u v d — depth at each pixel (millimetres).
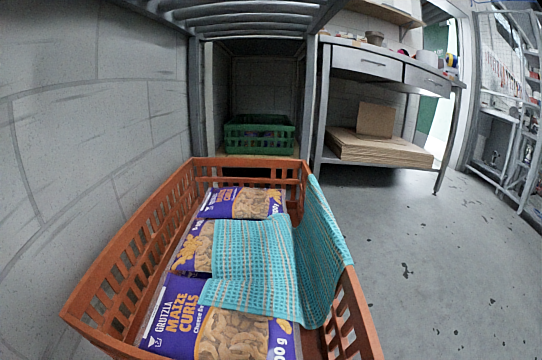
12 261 96
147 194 507
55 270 181
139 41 353
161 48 464
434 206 1012
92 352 200
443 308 414
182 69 642
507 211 884
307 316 313
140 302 311
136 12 283
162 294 292
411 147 1135
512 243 554
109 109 317
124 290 267
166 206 464
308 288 375
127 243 295
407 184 1305
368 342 147
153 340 204
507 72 936
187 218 597
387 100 1491
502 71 969
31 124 135
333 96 1517
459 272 527
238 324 245
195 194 681
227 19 501
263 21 517
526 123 1185
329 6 340
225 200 545
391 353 340
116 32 262
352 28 1220
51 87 156
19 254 113
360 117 1239
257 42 970
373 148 1034
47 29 96
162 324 229
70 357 139
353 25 1205
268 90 1518
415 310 443
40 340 95
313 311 323
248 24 581
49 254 175
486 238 665
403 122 1513
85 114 251
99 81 267
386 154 1047
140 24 330
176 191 523
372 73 819
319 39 755
